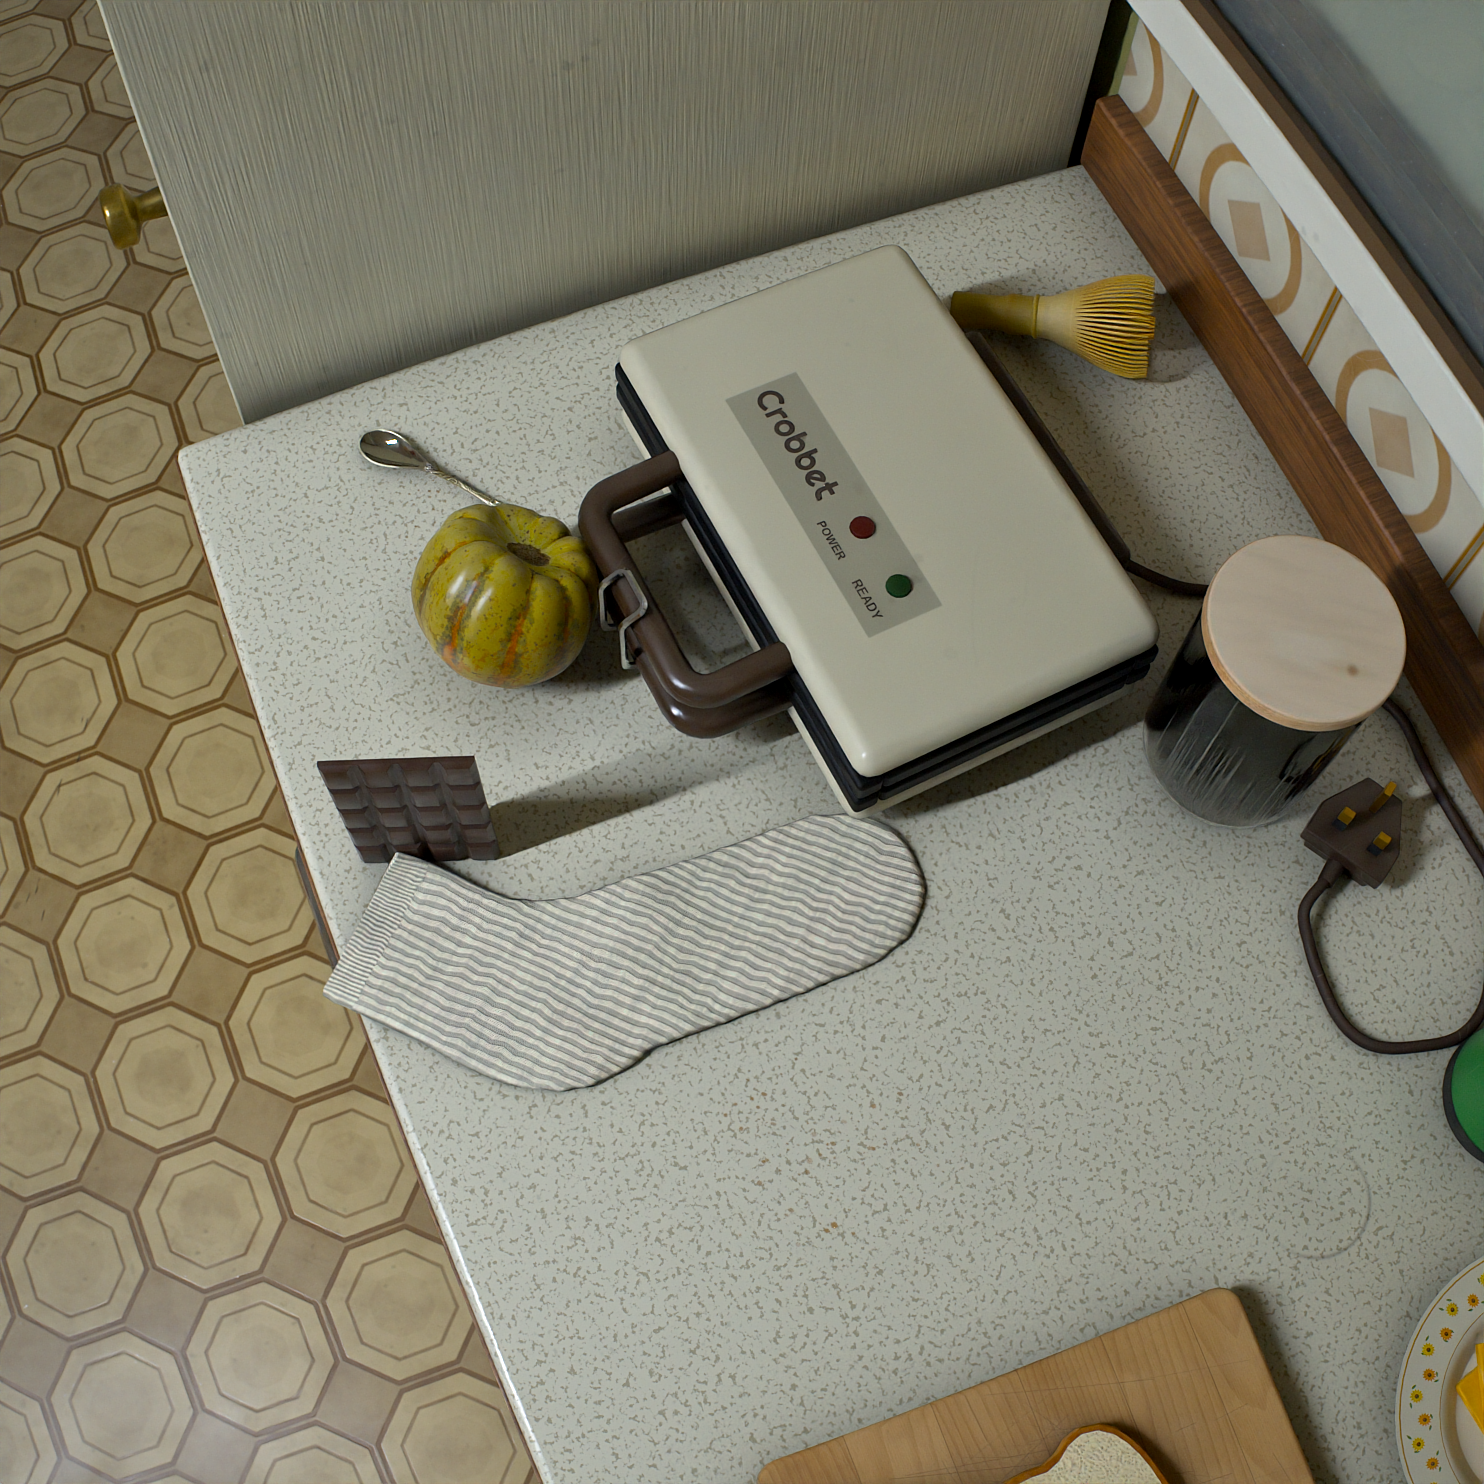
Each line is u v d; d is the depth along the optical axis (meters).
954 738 0.842
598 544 0.879
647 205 0.984
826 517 0.874
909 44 0.943
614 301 1.030
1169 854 0.908
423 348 1.016
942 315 0.927
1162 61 0.973
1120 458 1.000
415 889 0.875
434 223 0.924
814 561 0.865
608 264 1.018
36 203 2.167
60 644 1.919
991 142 1.054
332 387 1.012
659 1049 0.858
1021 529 0.877
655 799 0.908
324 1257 1.675
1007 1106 0.854
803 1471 0.764
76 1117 1.715
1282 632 0.799
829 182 1.030
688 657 0.940
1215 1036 0.871
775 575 0.861
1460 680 0.900
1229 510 0.990
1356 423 0.935
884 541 0.871
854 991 0.873
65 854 1.823
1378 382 0.899
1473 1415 0.789
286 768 0.906
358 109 0.825
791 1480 0.762
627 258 1.020
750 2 0.866
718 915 0.880
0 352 2.072
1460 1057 0.849
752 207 1.023
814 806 0.910
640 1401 0.792
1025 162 1.086
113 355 2.073
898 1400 0.797
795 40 0.906
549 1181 0.831
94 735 1.878
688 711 0.882
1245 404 1.011
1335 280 0.405
